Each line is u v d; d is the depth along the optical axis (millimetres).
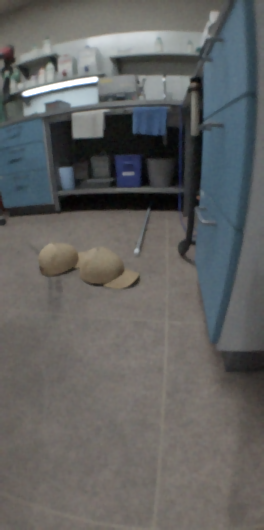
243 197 351
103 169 2027
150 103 1382
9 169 1766
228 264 424
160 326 764
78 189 1908
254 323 478
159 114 1389
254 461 380
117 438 458
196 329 744
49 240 1451
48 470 387
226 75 330
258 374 575
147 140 2075
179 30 1379
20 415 495
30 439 444
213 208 557
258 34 189
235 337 507
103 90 1497
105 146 2155
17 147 1651
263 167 308
